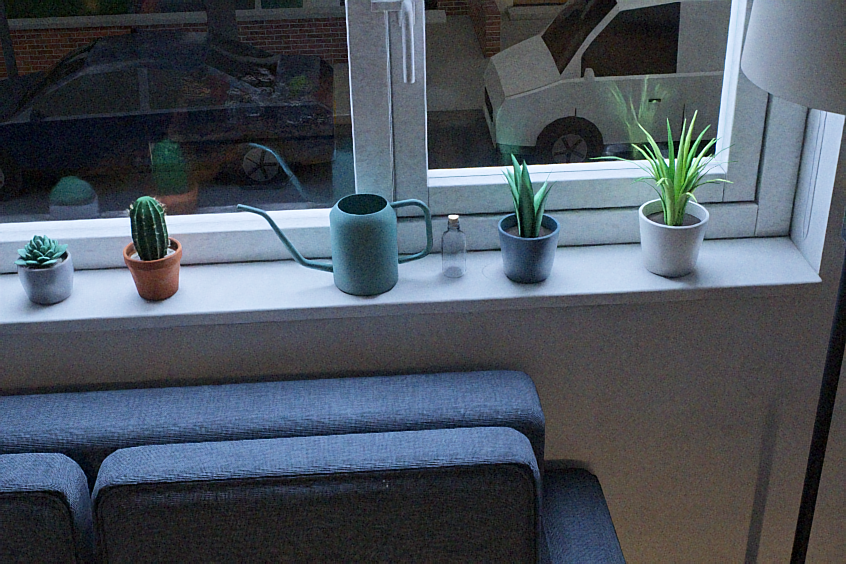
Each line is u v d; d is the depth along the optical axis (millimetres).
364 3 1709
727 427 1972
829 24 1243
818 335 1891
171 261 1768
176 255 1774
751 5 1759
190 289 1827
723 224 1927
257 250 1897
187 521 1558
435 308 1786
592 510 1803
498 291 1800
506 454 1587
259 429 1687
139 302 1795
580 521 1780
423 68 1776
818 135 1805
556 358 1881
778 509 2069
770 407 1957
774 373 1923
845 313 1538
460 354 1866
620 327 1860
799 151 1870
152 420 1697
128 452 1609
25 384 1843
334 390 1755
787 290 1810
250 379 1865
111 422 1695
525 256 1787
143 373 1847
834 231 1797
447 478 1578
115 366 1837
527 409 1711
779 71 1310
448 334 1846
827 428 1631
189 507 1557
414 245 1910
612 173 1900
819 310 1867
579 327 1855
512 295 1788
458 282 1828
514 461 1583
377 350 1853
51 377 1840
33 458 1602
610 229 1918
